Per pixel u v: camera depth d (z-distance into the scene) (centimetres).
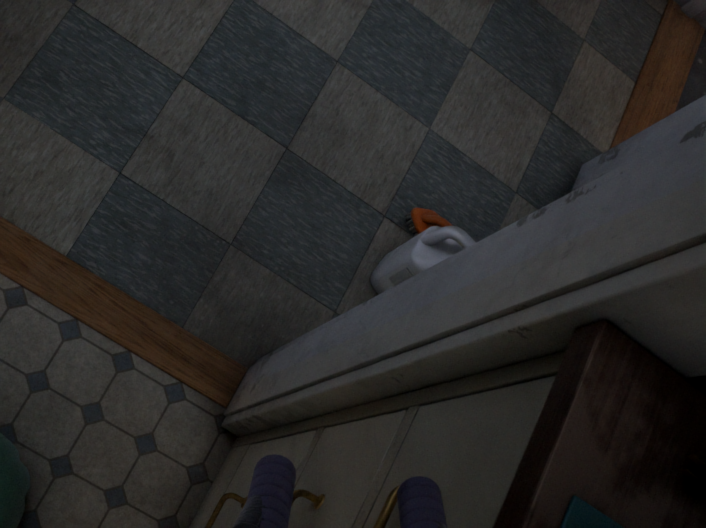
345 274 141.8
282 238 138.8
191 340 130.8
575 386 49.4
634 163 54.7
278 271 137.8
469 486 58.1
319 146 143.5
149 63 135.4
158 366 128.6
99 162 130.4
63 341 124.8
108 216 129.7
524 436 55.2
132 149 132.4
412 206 148.1
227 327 133.5
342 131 145.5
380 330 83.2
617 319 50.4
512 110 158.7
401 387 78.4
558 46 165.0
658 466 50.4
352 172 145.0
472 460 59.8
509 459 55.3
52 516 120.8
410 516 23.0
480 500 55.8
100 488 123.6
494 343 61.3
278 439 109.1
